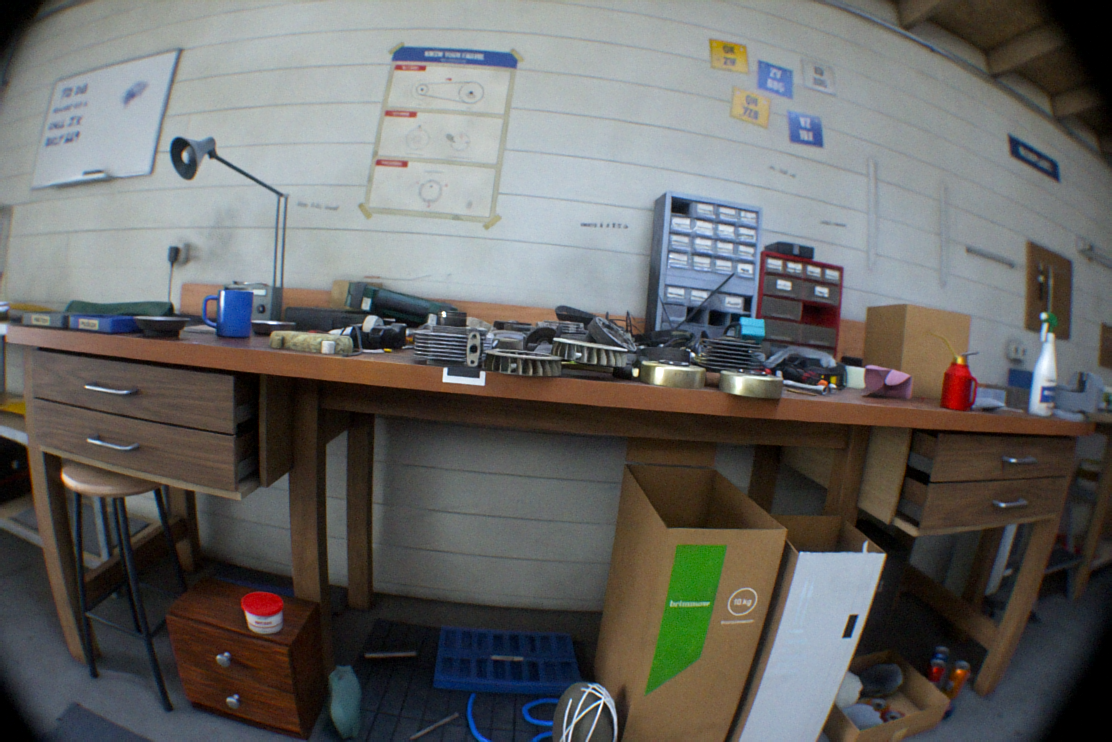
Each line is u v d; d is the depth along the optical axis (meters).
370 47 1.629
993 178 1.766
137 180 1.624
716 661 1.015
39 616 1.038
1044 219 1.798
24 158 1.561
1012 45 1.491
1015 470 0.971
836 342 1.617
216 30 1.580
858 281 1.780
